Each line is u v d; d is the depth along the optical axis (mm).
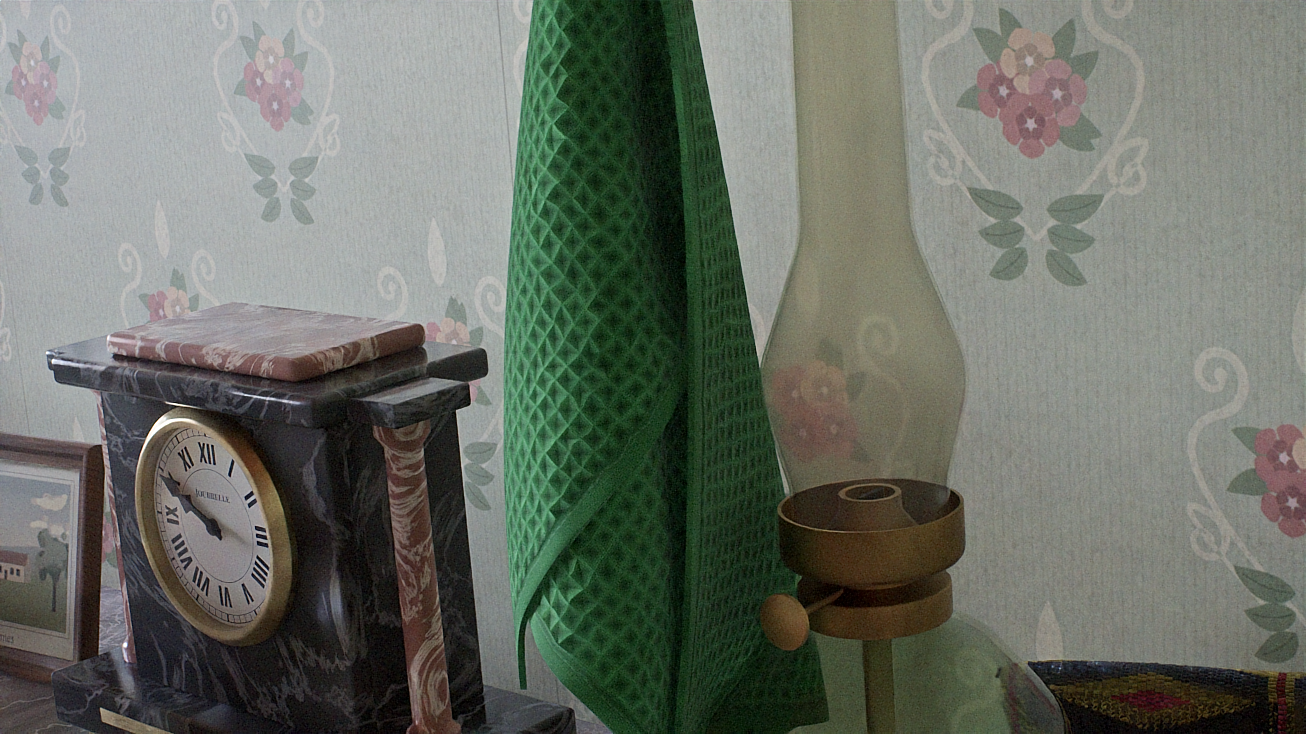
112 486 1218
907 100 1011
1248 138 901
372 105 1258
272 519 1080
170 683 1191
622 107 701
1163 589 977
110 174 1448
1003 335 1005
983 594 1045
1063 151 962
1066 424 992
